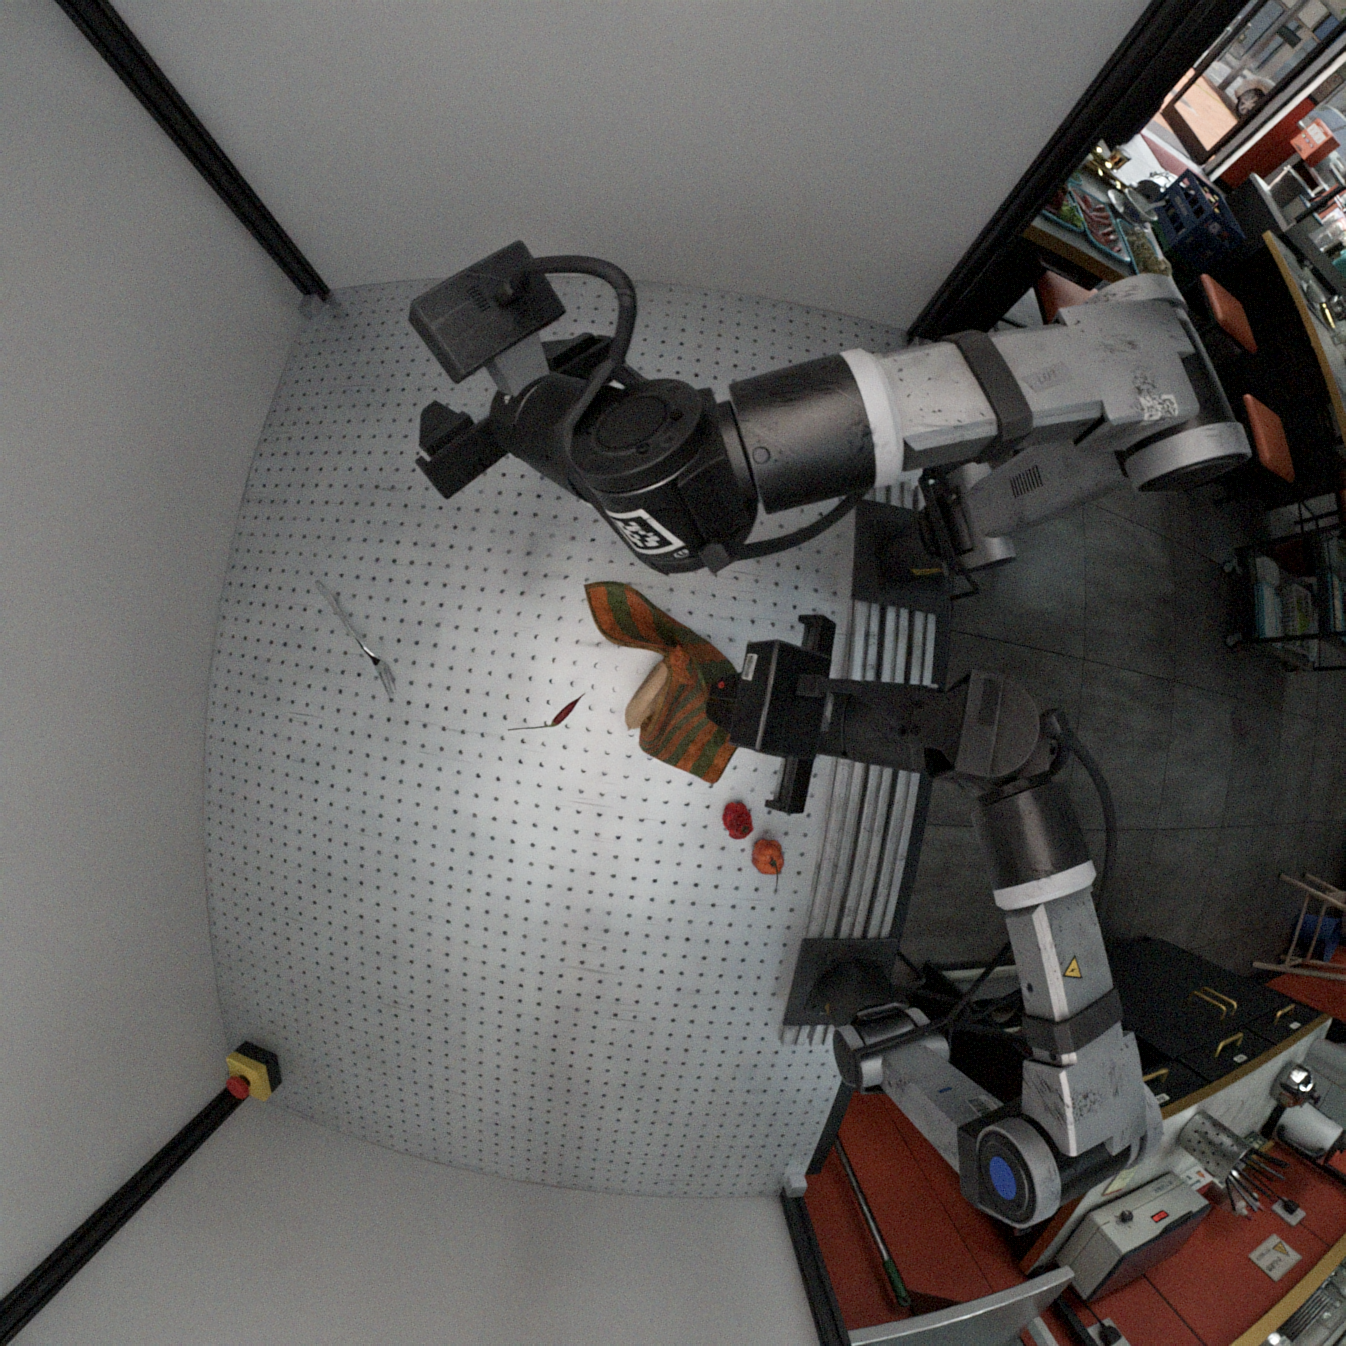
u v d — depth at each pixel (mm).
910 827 531
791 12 196
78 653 347
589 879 557
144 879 435
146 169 231
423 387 585
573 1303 328
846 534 578
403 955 549
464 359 204
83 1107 247
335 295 595
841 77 251
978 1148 168
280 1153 444
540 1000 548
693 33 231
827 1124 541
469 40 235
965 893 1295
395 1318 254
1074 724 1322
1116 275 632
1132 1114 119
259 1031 538
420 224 483
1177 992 841
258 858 554
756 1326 298
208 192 323
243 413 535
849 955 513
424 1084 539
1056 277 942
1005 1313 294
